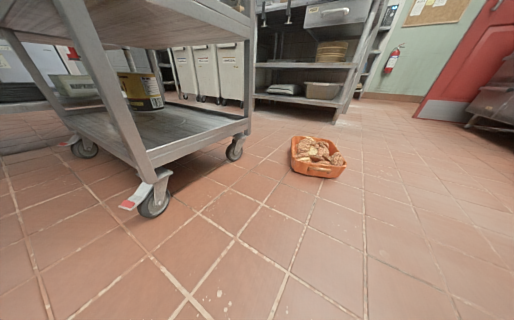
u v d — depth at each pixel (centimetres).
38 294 28.9
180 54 204.4
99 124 57.1
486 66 140.7
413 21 281.4
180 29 42.6
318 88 145.2
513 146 111.0
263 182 62.0
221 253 36.8
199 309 28.0
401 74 320.6
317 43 174.9
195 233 41.1
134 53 264.5
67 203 48.6
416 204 54.1
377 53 283.8
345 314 28.0
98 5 29.0
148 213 40.9
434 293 31.3
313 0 109.0
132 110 77.9
